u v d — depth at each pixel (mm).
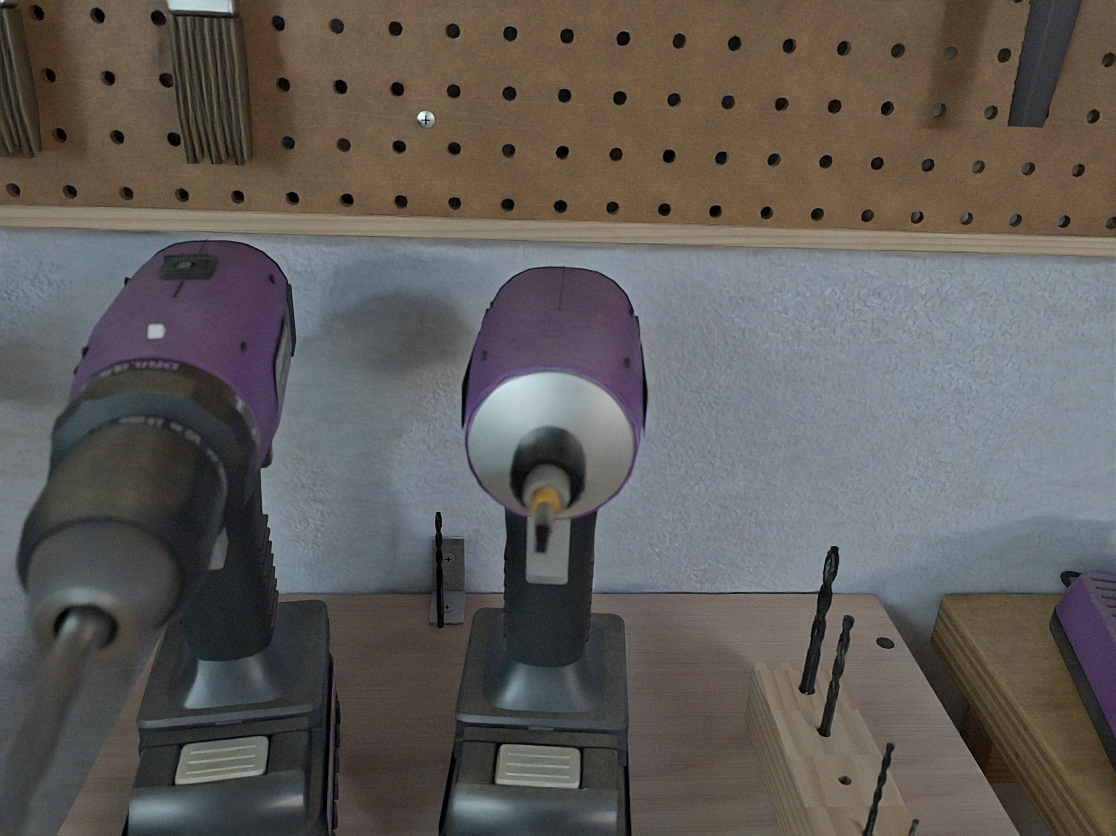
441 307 488
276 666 385
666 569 569
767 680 451
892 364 518
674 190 445
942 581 586
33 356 486
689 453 535
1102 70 432
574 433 287
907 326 509
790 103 430
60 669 185
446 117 424
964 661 553
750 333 505
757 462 540
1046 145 446
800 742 415
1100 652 481
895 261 492
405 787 427
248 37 404
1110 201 460
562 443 275
